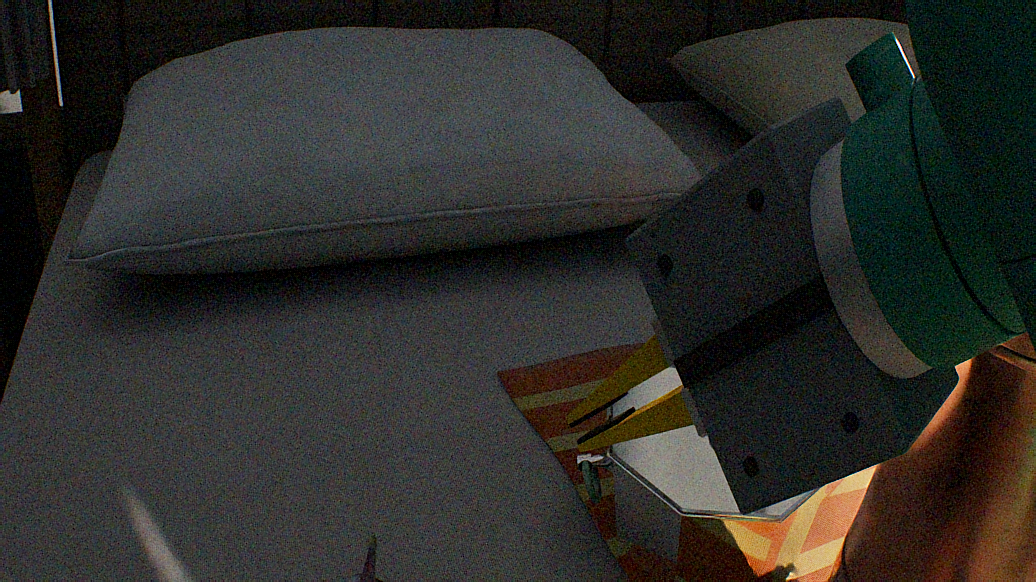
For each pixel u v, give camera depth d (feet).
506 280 2.702
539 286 2.684
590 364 2.350
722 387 1.047
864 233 0.828
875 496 1.212
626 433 1.277
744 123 3.596
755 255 0.966
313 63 2.827
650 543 1.712
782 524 1.611
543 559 1.784
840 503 1.941
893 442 0.893
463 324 2.486
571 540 1.832
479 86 2.736
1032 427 0.993
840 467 0.950
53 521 1.745
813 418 0.962
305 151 2.454
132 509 1.803
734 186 0.963
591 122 2.740
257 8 3.546
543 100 2.748
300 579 1.691
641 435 1.253
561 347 2.421
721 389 1.049
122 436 1.997
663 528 1.658
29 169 3.766
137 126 2.596
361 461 1.992
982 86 0.486
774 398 0.995
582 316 2.558
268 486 1.902
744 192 0.955
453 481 1.959
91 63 3.391
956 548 1.068
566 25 4.018
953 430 1.060
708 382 1.061
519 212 2.642
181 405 2.112
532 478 1.984
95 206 2.319
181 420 2.064
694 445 1.737
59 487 1.833
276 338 2.379
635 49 4.173
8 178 3.752
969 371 1.037
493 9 3.881
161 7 3.409
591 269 2.789
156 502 1.828
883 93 0.866
